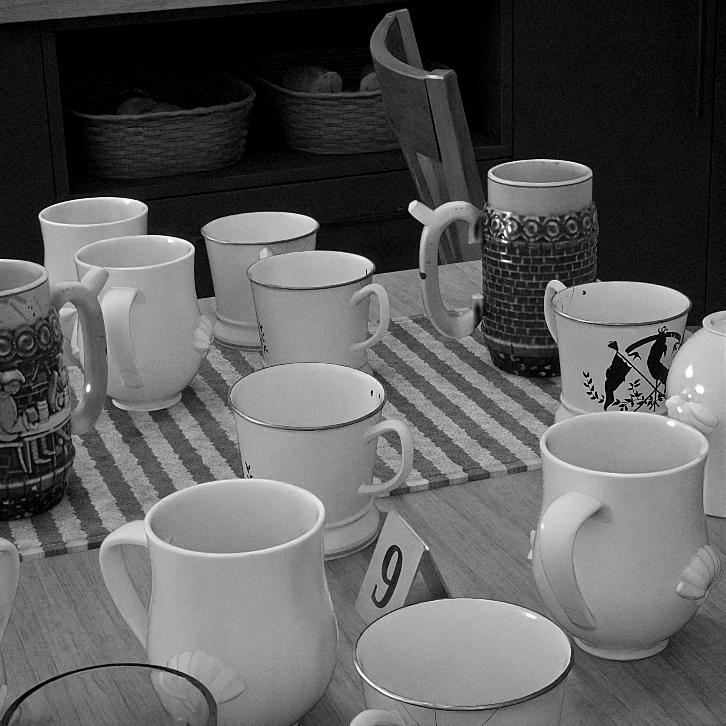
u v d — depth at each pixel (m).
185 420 1.178
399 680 0.742
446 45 2.735
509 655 0.743
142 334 1.156
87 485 1.079
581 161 2.647
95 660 0.880
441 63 2.701
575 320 1.085
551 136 2.615
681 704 0.822
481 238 1.218
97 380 1.092
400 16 2.044
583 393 1.107
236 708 0.765
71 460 1.043
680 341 1.102
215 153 2.482
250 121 2.810
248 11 2.388
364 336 1.210
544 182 1.248
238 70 3.035
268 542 0.825
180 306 1.168
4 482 1.011
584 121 2.626
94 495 1.065
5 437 1.001
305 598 0.768
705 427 0.993
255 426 0.951
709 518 1.015
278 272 1.241
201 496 0.814
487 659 0.749
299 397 1.024
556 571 0.808
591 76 2.606
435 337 1.324
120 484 1.079
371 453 0.977
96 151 2.451
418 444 1.125
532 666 0.735
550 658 0.724
